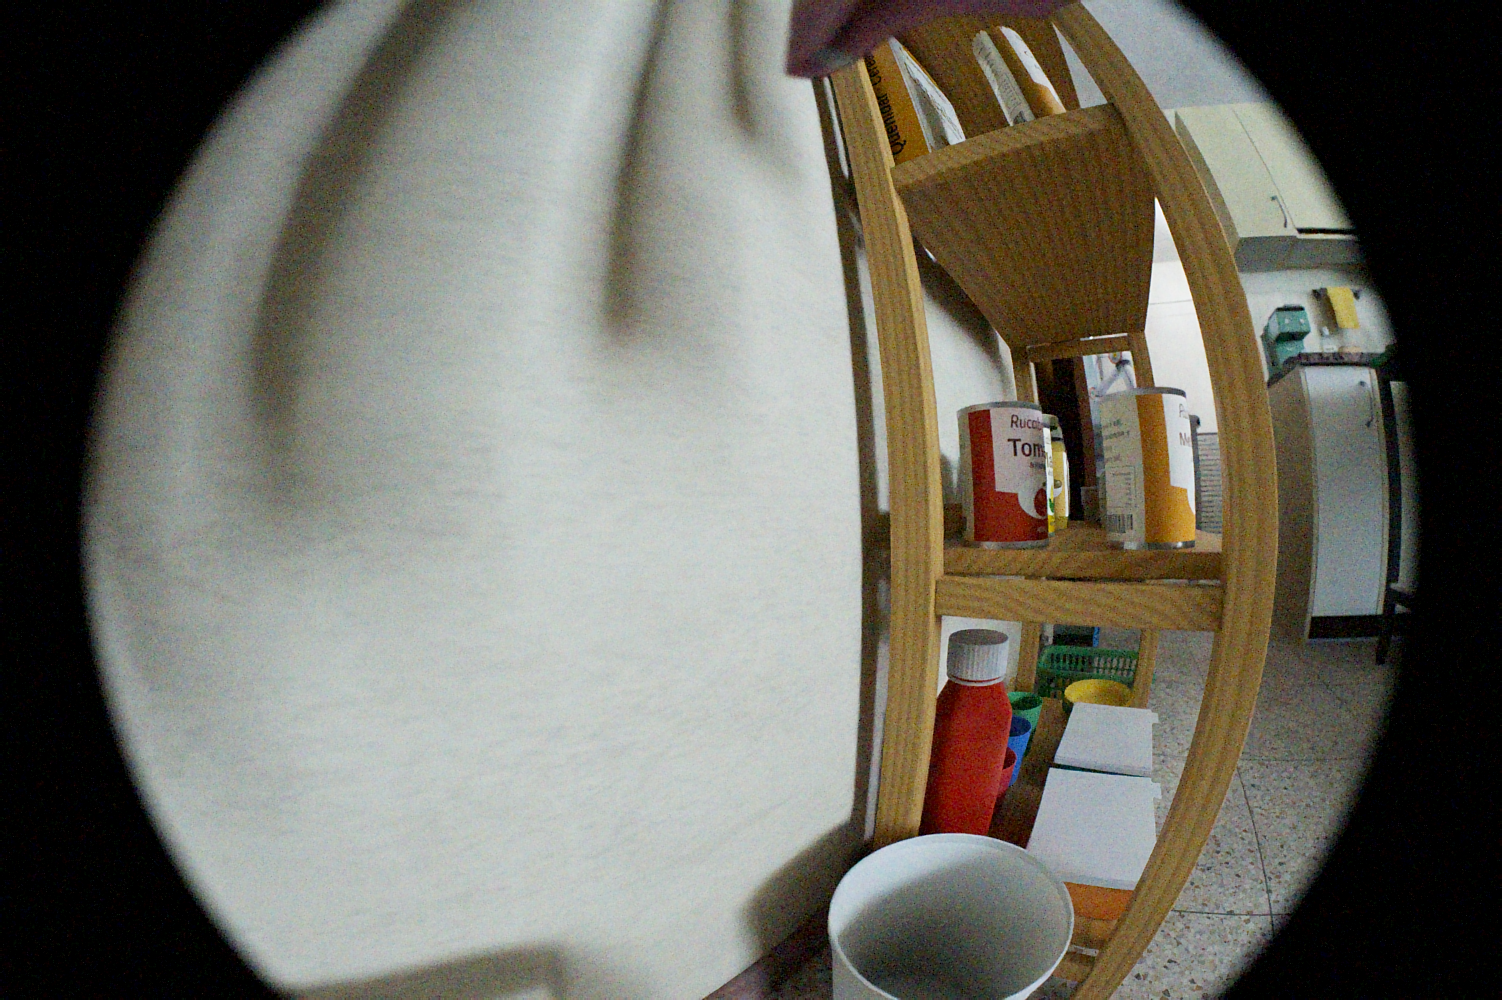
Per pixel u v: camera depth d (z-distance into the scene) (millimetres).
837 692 331
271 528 95
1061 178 261
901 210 305
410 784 125
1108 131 166
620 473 205
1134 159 200
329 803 97
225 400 78
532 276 168
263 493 93
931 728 316
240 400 83
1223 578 163
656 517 219
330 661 109
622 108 190
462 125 128
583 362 189
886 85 311
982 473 311
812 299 315
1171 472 207
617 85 184
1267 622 132
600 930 175
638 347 210
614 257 197
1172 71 637
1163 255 2104
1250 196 618
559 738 177
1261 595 136
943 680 502
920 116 303
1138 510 226
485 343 156
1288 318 626
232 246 66
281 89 53
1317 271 575
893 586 326
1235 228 726
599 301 193
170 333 53
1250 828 237
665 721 219
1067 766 403
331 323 107
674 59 213
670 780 219
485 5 109
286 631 97
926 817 334
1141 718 426
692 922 221
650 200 210
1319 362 494
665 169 216
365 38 71
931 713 313
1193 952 137
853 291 359
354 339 115
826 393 322
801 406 301
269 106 52
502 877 144
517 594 168
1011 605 264
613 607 201
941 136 338
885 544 382
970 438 319
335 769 103
